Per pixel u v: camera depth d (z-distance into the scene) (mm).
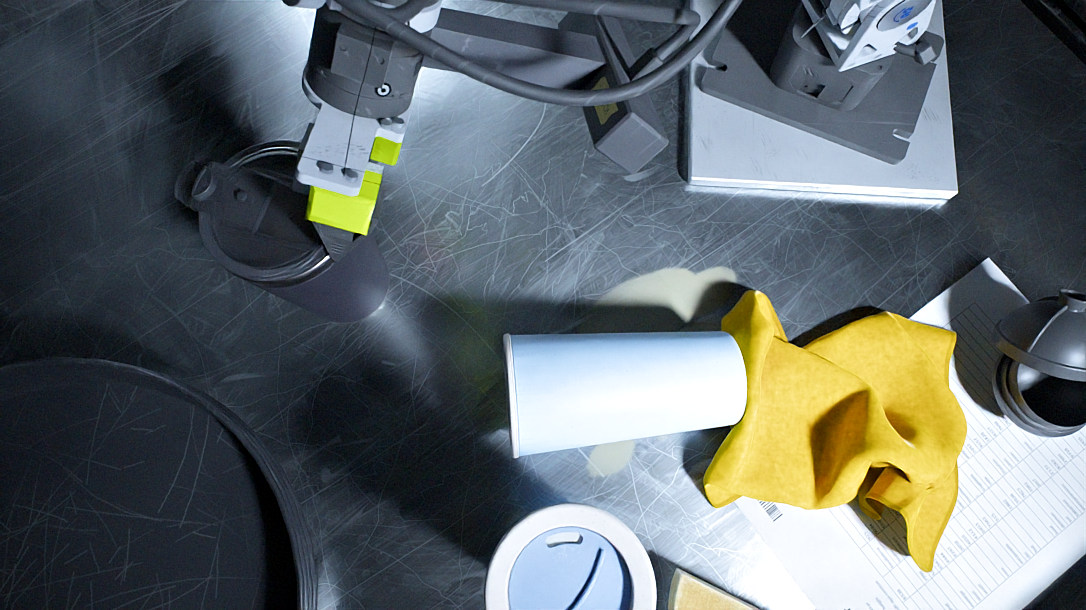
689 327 572
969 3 649
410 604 521
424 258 586
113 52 428
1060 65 634
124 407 527
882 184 591
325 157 324
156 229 590
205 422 525
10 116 422
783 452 537
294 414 554
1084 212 600
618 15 299
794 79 584
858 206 600
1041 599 525
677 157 610
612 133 339
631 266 586
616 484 543
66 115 446
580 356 486
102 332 569
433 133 614
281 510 475
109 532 505
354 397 557
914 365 550
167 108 491
